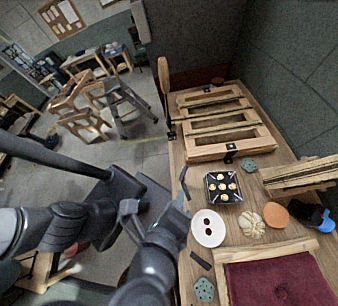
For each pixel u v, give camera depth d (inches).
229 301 9.43
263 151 16.97
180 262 12.98
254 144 15.71
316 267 8.28
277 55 16.42
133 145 63.84
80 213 11.38
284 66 15.72
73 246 39.39
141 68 116.18
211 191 14.68
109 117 82.79
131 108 82.33
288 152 16.70
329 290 7.38
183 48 26.65
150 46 25.75
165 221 6.42
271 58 17.76
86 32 87.53
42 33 80.64
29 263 31.51
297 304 7.40
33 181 67.37
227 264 10.92
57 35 84.50
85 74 58.50
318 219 10.01
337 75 9.44
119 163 59.61
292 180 9.69
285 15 13.00
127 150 62.94
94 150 68.68
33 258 31.54
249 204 14.59
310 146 13.99
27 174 72.48
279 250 10.16
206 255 12.83
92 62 111.46
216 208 15.28
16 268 25.08
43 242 8.35
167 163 53.75
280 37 14.92
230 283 9.60
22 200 61.19
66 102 45.65
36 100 125.07
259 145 15.47
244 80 27.10
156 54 27.51
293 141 16.73
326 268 9.25
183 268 12.60
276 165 16.22
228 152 15.82
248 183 15.94
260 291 8.44
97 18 80.19
